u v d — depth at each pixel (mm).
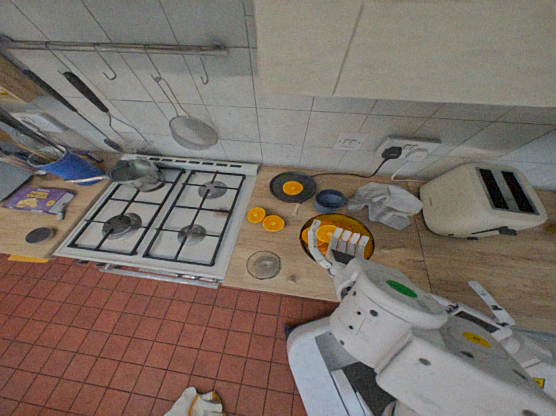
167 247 621
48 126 682
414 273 542
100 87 510
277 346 1139
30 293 1328
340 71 153
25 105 620
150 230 656
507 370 136
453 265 552
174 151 774
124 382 1065
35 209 648
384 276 213
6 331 1208
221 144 688
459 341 164
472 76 143
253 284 535
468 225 494
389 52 135
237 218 674
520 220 432
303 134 583
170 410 1000
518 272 538
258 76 424
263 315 1228
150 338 1173
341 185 719
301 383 788
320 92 172
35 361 1124
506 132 481
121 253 590
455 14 113
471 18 113
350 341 186
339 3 115
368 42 131
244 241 605
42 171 717
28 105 618
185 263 570
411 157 562
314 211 660
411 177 729
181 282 696
